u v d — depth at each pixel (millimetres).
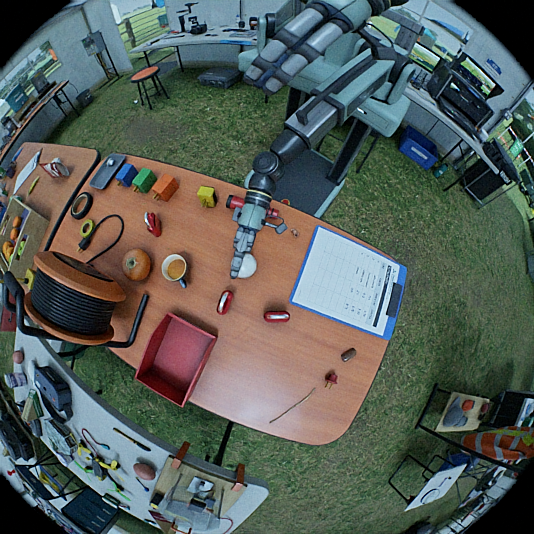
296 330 507
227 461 1003
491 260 1421
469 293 1320
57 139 1613
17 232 503
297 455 1030
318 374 484
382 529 664
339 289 529
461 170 1681
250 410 458
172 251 538
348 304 521
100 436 394
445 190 1507
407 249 1371
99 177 589
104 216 556
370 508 830
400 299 530
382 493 884
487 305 1302
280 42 98
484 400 880
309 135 379
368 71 294
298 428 449
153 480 371
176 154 1476
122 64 1761
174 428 1044
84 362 1092
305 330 508
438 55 557
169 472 378
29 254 475
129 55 2316
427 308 1278
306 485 956
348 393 473
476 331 1230
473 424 828
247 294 522
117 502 290
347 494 906
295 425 451
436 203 1492
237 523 335
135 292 510
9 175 579
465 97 653
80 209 560
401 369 1165
